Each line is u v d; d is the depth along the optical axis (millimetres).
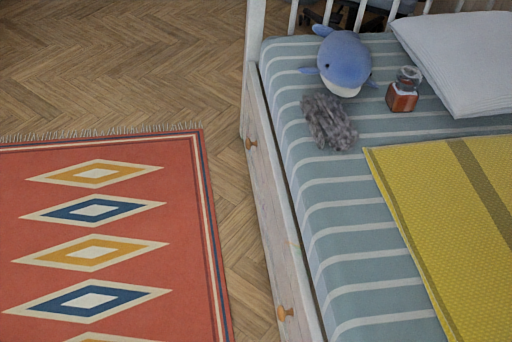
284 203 1058
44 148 1551
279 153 1199
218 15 2157
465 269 848
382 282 831
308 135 1062
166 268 1294
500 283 835
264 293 1272
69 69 1834
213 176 1528
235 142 1634
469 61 1098
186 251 1333
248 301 1253
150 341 1161
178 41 2003
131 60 1897
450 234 896
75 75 1813
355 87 1102
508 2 1537
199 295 1248
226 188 1499
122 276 1270
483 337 765
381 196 959
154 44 1978
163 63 1898
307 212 950
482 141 1070
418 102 1164
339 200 946
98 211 1402
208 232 1379
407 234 889
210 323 1200
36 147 1551
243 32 2080
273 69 1229
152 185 1479
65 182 1465
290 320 1074
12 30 1977
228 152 1601
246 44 1364
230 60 1940
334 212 925
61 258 1293
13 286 1231
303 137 1057
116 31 2022
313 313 891
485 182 991
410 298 815
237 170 1551
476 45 1129
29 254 1294
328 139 1043
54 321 1177
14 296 1213
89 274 1267
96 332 1166
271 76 1225
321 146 1016
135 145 1586
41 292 1225
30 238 1327
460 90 1065
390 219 923
